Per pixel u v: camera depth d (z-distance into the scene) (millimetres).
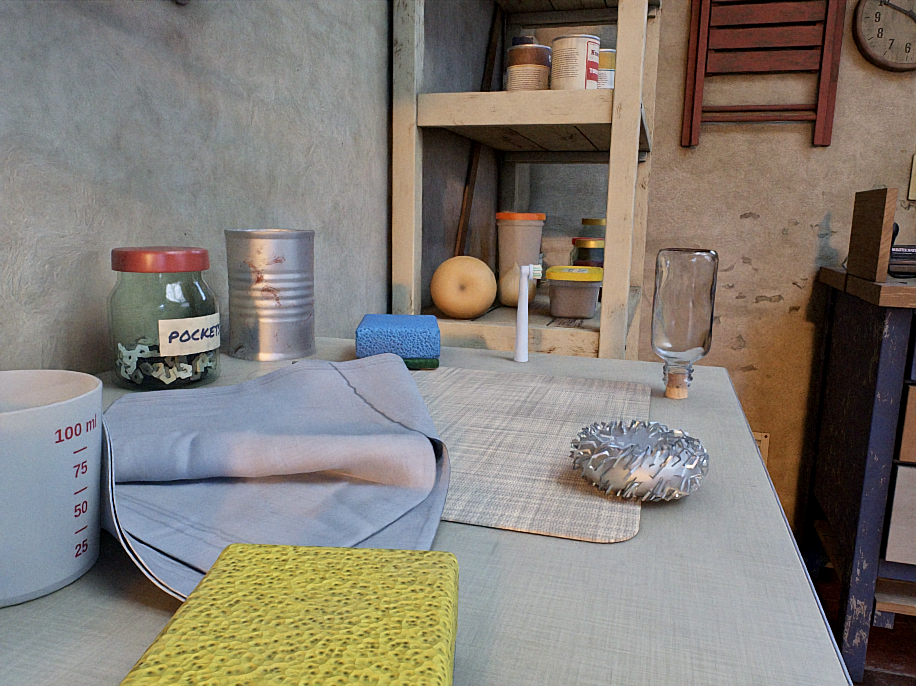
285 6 745
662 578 241
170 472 295
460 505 293
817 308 1964
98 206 519
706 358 2070
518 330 586
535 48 1160
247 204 703
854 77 1848
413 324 554
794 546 269
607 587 234
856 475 1531
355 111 927
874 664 1618
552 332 1015
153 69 564
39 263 473
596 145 1499
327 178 864
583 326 1044
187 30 600
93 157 511
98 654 193
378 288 1045
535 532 271
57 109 479
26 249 463
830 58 1818
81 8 492
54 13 471
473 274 1064
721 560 254
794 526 2079
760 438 2062
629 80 924
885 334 1422
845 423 1685
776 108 1895
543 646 201
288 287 570
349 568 179
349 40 896
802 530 2011
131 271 454
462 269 1064
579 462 316
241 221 695
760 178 1950
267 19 715
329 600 164
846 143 1878
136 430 380
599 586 235
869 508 1485
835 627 1763
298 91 783
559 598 227
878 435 1456
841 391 1741
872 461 1468
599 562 251
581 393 481
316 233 847
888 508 1498
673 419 431
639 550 260
